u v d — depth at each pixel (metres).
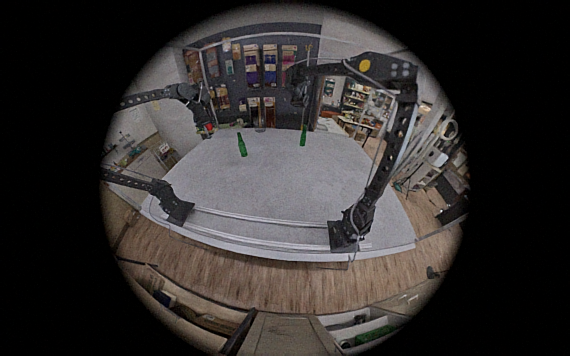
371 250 0.354
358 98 2.764
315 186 0.597
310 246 0.364
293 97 0.476
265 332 0.332
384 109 2.909
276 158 0.771
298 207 0.500
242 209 0.480
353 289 0.743
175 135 1.473
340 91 3.030
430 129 0.985
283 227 0.432
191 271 0.775
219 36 0.549
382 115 3.275
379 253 0.342
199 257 0.896
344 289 0.756
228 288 0.742
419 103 0.086
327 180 0.634
